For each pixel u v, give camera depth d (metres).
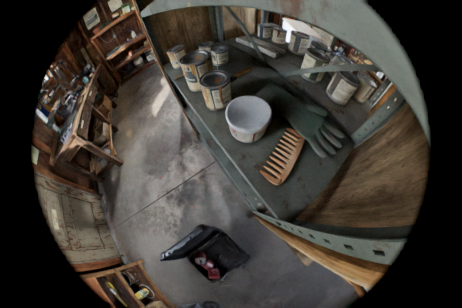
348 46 1.889
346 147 0.334
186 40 0.591
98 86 1.332
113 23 0.991
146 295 0.542
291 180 0.312
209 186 1.219
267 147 0.353
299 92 0.438
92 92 1.076
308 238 0.148
